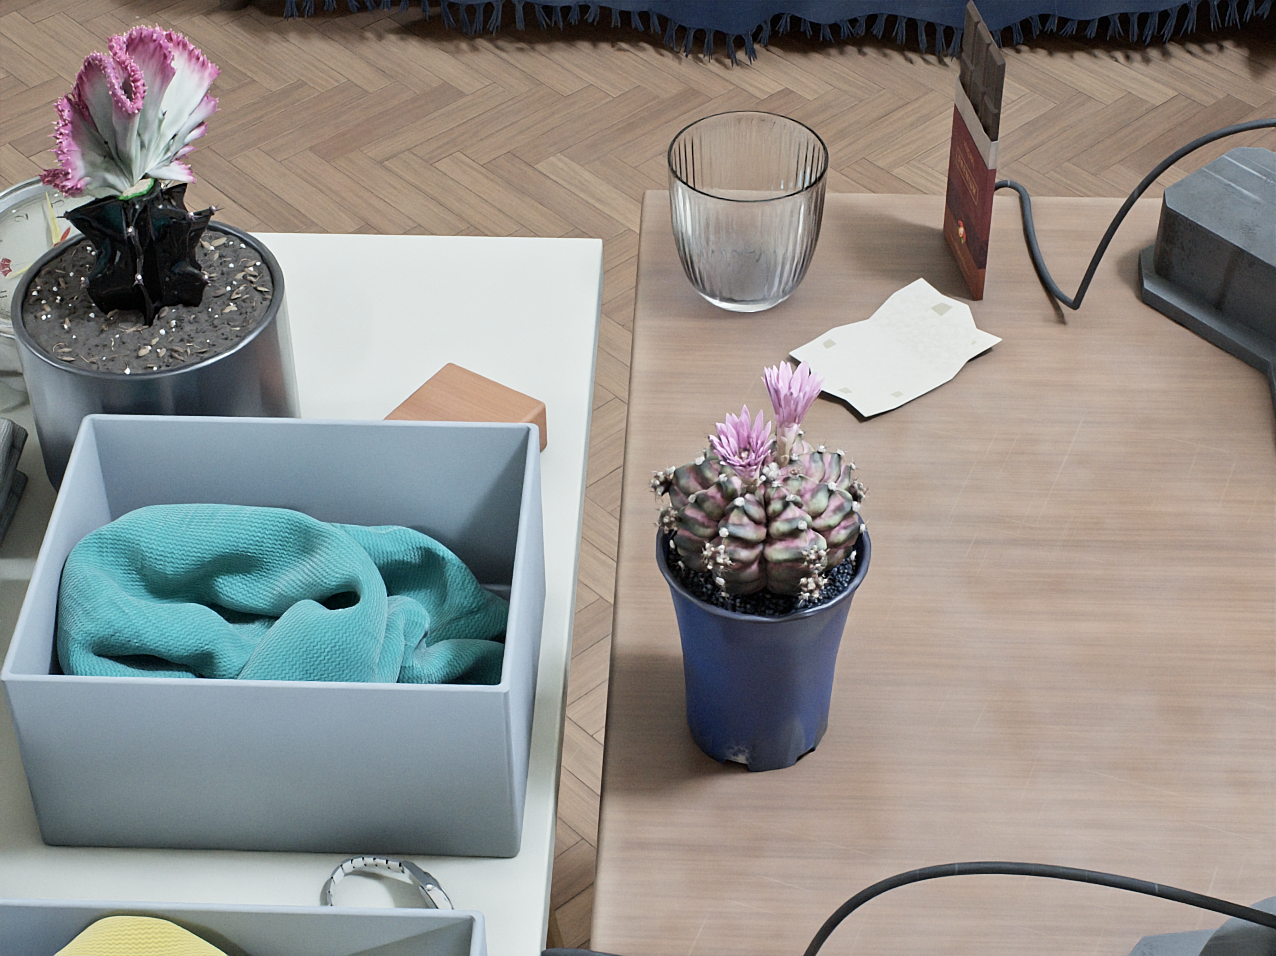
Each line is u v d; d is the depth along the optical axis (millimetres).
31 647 1031
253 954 926
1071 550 1201
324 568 1053
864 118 2828
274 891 1048
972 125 1310
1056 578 1187
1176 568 1191
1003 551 1201
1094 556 1198
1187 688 1132
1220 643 1154
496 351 1318
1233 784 1089
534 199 2713
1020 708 1124
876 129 2811
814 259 1378
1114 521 1216
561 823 2050
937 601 1175
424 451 1124
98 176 1093
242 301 1159
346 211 2698
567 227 2673
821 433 1267
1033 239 1382
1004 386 1294
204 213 1160
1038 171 2747
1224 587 1181
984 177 1300
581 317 1340
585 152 2780
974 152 1312
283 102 2859
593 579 2266
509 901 1043
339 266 1375
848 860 1058
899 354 1313
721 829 1072
